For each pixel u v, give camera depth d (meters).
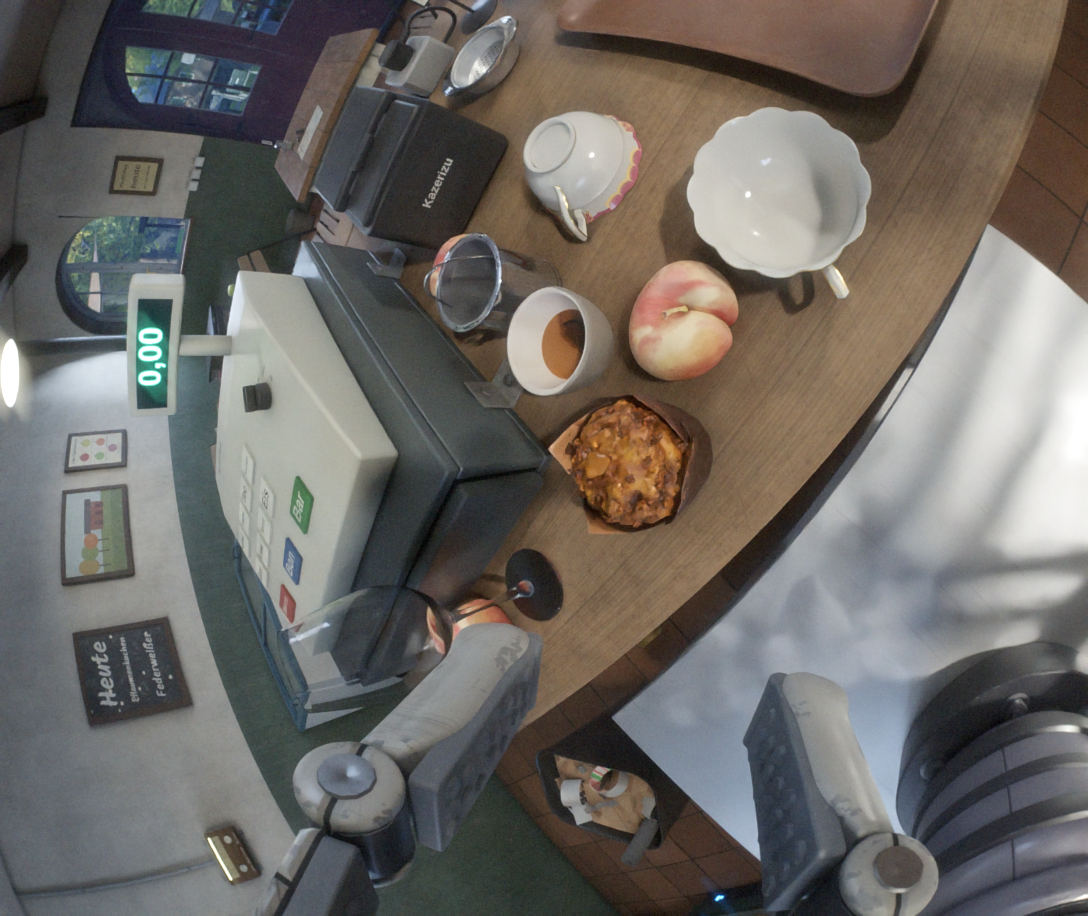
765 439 0.261
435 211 0.387
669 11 0.247
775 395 0.254
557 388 0.294
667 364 0.265
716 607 1.217
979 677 0.190
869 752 0.260
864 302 0.210
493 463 0.324
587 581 0.362
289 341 0.359
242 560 1.898
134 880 0.614
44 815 0.509
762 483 0.264
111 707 1.140
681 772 0.387
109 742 1.024
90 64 1.062
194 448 2.546
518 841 1.729
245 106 2.311
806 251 0.219
